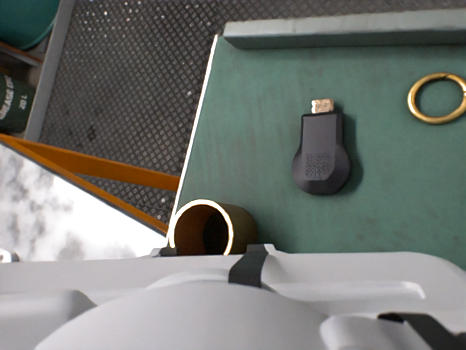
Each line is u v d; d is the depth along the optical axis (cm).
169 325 5.7
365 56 26.6
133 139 163.0
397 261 16.1
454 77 23.3
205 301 6.5
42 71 188.8
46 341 6.9
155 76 162.8
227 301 6.5
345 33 25.5
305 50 28.9
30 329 10.3
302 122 26.9
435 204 23.1
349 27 25.2
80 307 10.5
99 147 172.0
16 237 51.7
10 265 16.5
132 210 47.2
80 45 190.1
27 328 10.3
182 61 156.9
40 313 10.2
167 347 5.1
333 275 14.6
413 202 23.7
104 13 185.3
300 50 29.1
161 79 160.8
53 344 6.4
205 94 32.8
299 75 28.8
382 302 12.2
